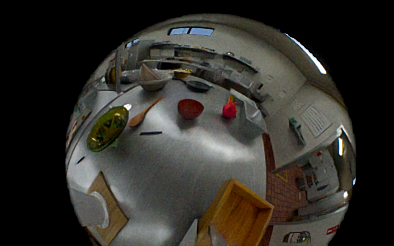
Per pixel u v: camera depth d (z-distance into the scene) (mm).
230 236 153
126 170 198
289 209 1655
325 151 1949
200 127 386
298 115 1375
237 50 1102
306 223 515
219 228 158
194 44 1066
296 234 508
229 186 165
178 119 362
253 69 1515
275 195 1631
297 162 1292
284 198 1734
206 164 316
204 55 1455
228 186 164
